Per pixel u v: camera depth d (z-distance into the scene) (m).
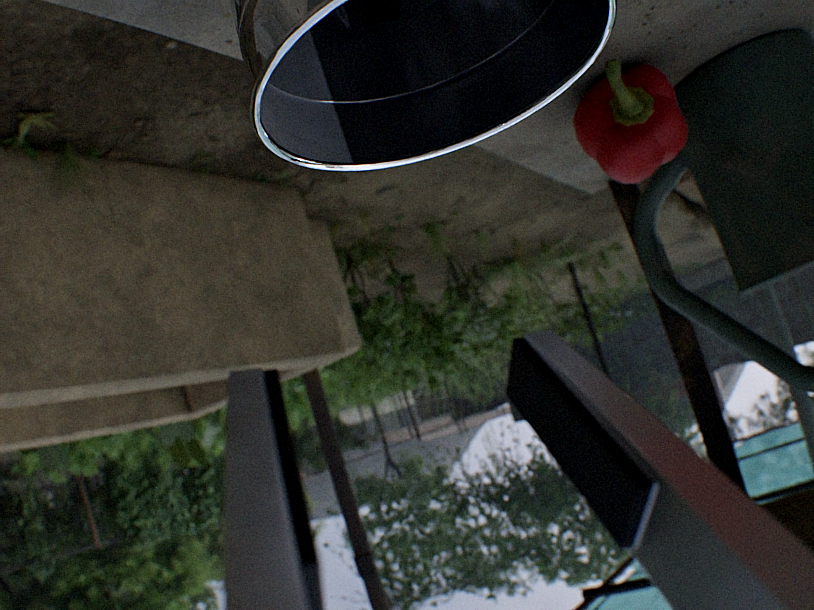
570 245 5.400
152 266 1.738
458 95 0.216
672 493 0.056
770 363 0.461
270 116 0.177
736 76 0.406
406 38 0.224
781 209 0.393
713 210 0.457
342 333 2.664
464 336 3.839
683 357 0.615
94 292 1.552
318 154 0.195
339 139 0.205
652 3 0.322
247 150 2.009
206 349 1.789
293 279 2.208
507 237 4.375
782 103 0.389
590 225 4.880
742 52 0.402
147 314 1.666
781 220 0.394
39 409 2.115
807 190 0.380
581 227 4.832
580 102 0.400
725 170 0.426
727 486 0.056
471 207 3.420
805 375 0.440
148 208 1.799
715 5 0.341
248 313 1.976
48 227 1.501
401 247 3.761
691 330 0.610
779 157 0.391
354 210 2.887
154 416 2.516
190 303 1.803
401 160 0.212
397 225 3.318
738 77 0.405
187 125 1.739
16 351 1.318
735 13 0.357
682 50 0.393
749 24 0.377
